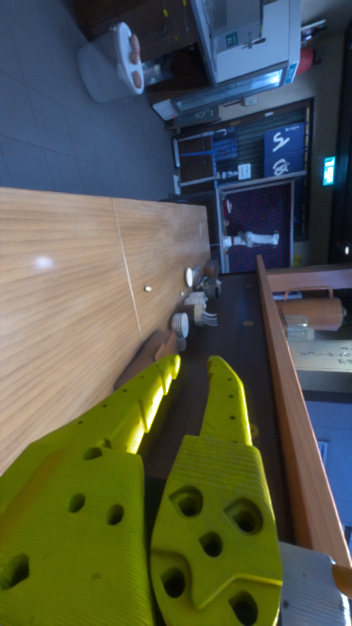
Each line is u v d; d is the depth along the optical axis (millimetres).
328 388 2139
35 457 64
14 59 1267
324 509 273
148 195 2924
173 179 3945
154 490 53
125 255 573
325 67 3273
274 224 3712
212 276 1517
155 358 565
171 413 617
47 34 1488
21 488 57
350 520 2393
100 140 1994
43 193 349
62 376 372
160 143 3400
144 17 1730
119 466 51
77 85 1741
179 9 1709
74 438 71
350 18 2897
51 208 362
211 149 4038
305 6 2614
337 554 237
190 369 786
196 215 1380
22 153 1293
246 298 1342
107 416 82
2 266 287
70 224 400
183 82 2864
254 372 724
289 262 3848
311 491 292
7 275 293
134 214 626
